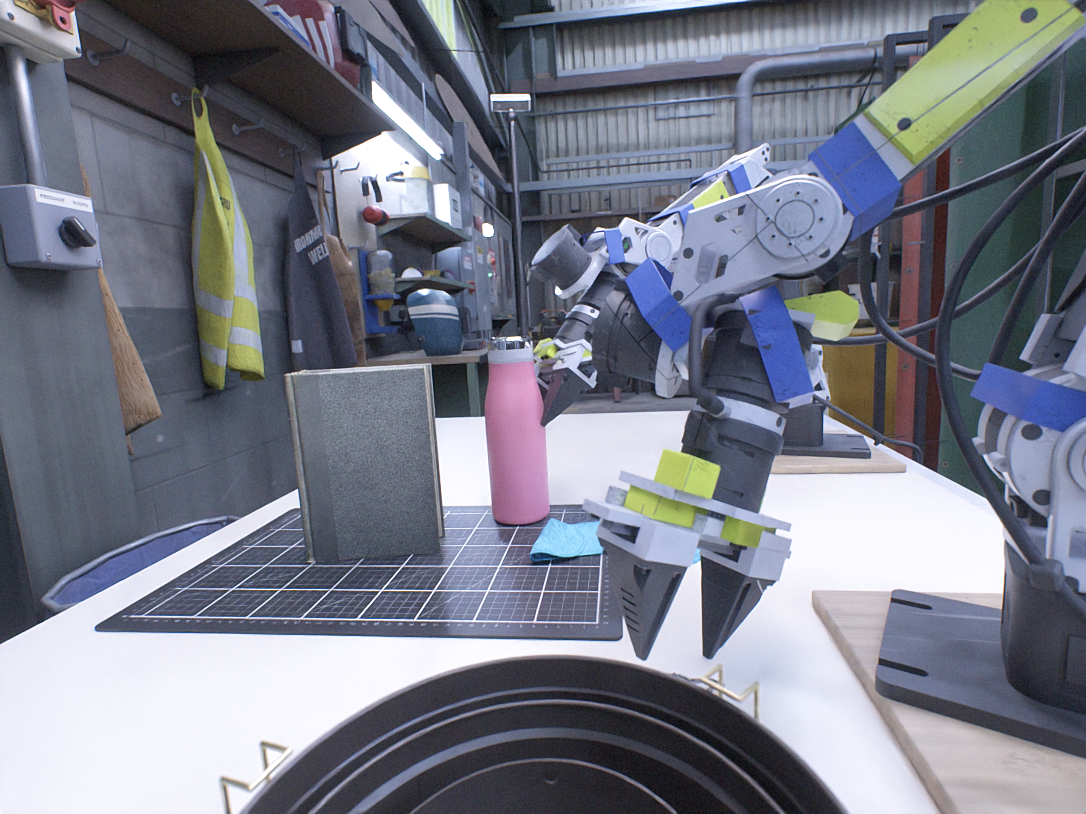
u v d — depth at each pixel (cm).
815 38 666.4
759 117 684.8
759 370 33.8
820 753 30.1
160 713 36.3
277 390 196.8
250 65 160.3
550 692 27.8
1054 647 29.1
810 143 681.5
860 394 261.2
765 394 33.7
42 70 77.5
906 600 40.7
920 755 28.1
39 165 73.7
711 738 24.4
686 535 31.5
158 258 146.5
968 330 162.4
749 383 33.8
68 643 45.4
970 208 157.3
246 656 42.2
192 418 156.2
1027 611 29.9
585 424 125.8
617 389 666.3
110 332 107.4
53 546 76.4
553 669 27.6
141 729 34.9
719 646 37.2
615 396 667.0
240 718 35.4
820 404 85.7
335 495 57.2
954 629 36.8
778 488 74.3
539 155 715.1
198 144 148.2
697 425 34.1
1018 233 157.5
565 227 69.3
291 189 210.9
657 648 40.3
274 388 195.1
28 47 72.4
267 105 197.7
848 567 51.0
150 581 56.3
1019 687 30.7
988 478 29.9
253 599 50.6
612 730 26.4
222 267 147.3
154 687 39.0
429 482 57.7
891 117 28.6
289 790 21.4
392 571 54.9
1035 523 30.6
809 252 30.7
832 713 33.0
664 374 36.0
